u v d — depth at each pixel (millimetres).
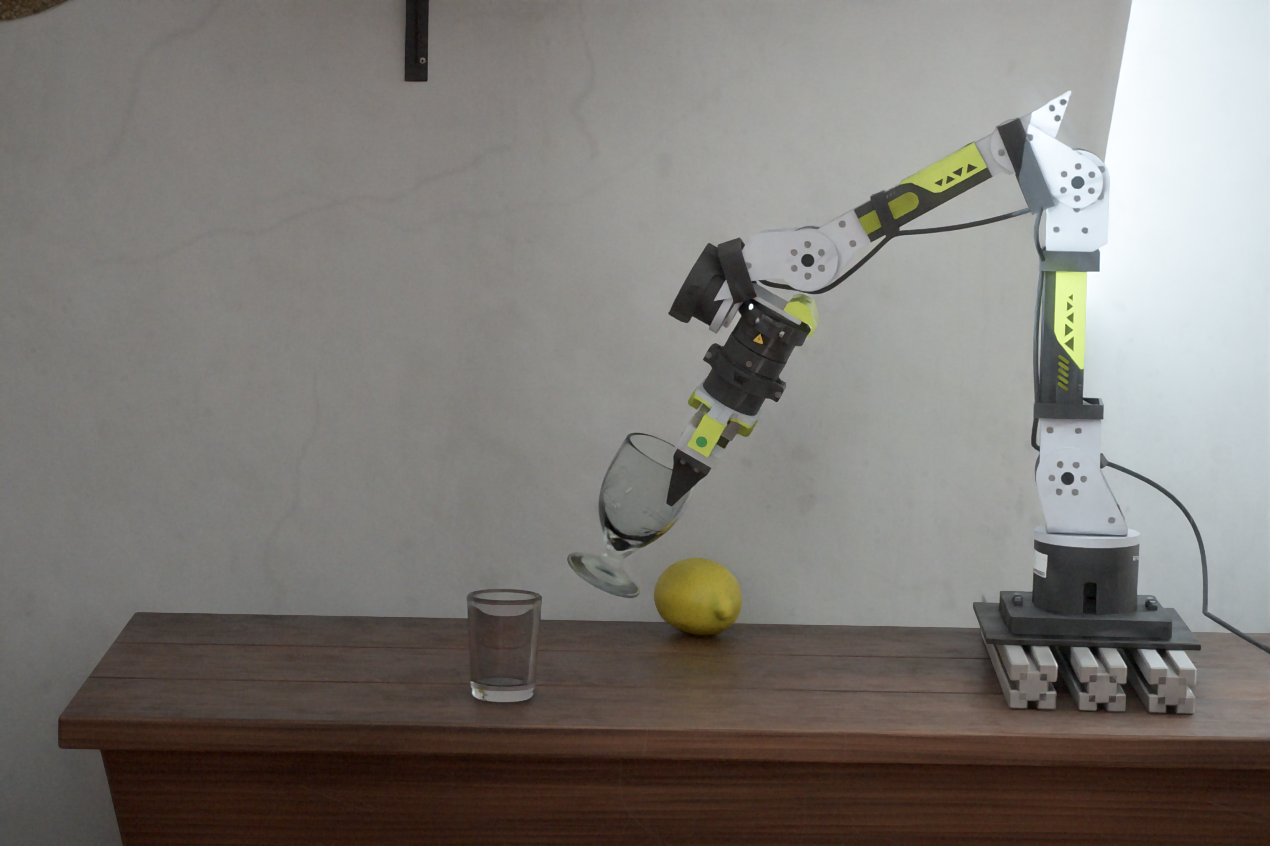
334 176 3194
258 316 3208
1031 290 3226
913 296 3224
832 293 3221
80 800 3257
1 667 3240
